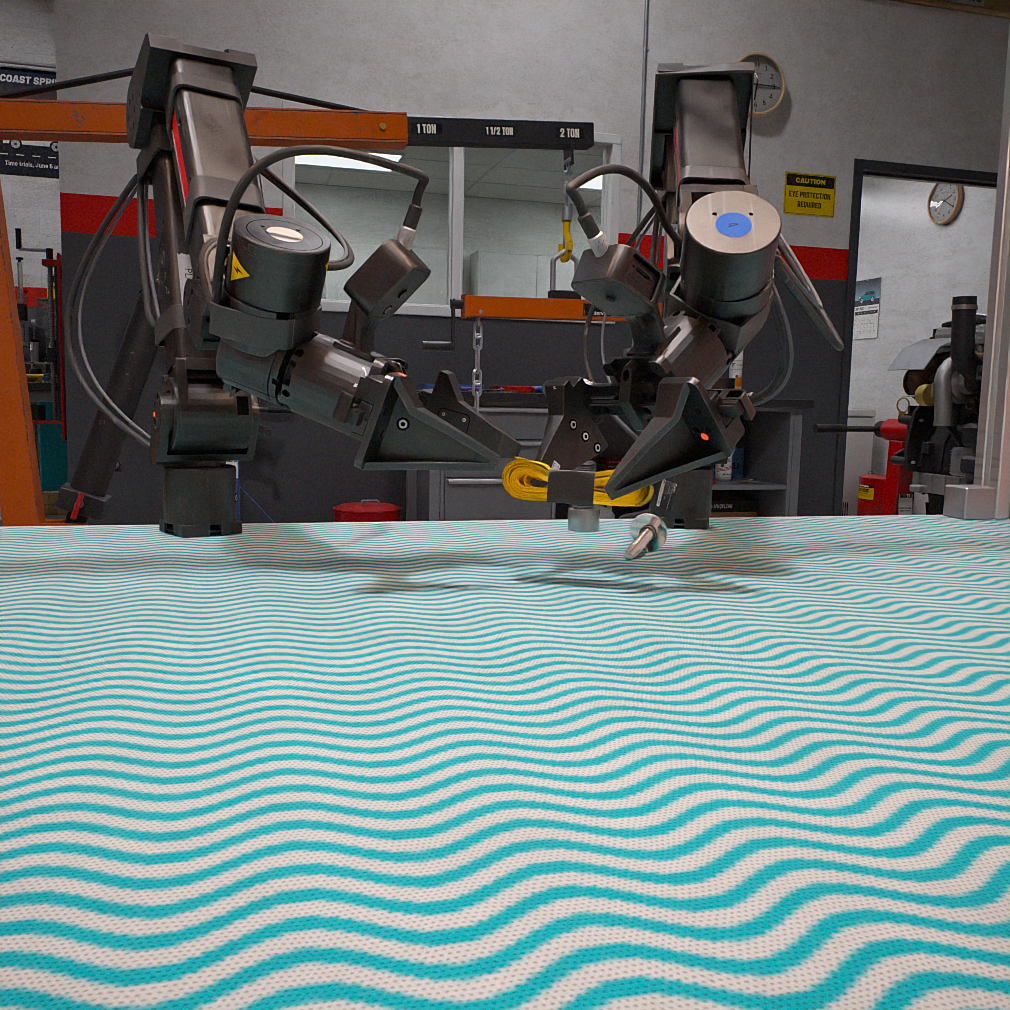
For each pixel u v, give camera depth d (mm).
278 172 4285
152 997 200
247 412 814
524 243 9118
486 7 4444
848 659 477
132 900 238
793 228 4994
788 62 4878
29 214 7970
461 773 323
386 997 202
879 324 7209
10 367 2115
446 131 2318
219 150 744
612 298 633
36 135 2094
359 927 228
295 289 616
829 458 5211
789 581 681
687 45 4725
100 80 2137
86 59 4029
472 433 688
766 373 5050
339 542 812
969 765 340
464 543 822
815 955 221
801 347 5087
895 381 7041
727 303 650
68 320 902
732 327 661
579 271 635
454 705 393
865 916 238
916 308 6817
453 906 239
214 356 809
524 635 511
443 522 953
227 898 240
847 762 340
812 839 280
